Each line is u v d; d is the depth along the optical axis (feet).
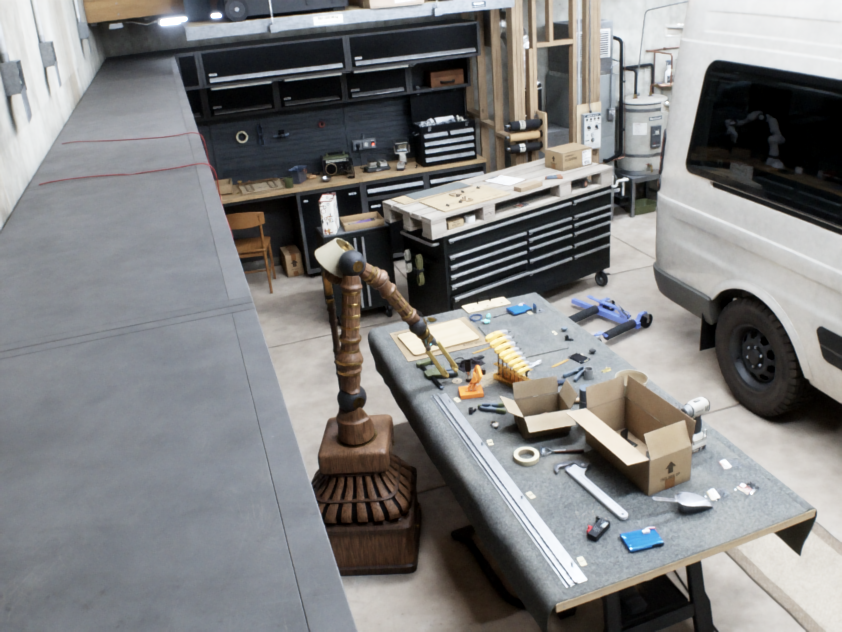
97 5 18.991
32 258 6.046
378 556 12.979
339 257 12.120
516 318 15.692
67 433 3.613
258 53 22.805
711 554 9.456
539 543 9.662
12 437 3.612
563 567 9.302
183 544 2.842
